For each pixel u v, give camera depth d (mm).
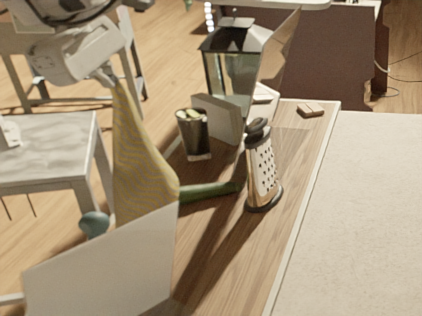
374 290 1191
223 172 1540
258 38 1693
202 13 5514
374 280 1216
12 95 3832
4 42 3199
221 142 1678
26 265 2484
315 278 1214
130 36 3524
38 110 3673
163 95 3945
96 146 1824
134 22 5183
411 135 1781
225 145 1664
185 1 2501
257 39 1683
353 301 1162
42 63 987
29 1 976
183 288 1168
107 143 3364
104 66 1113
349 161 1630
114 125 1147
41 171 1495
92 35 1082
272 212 1395
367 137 1758
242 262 1238
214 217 1370
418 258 1282
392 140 1748
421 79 4397
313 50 2637
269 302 1144
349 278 1218
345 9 2525
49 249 2571
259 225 1349
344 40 2606
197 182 1494
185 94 3976
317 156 1632
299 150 1657
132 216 1227
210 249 1271
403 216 1414
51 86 3977
